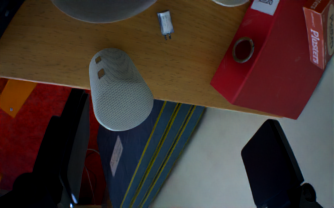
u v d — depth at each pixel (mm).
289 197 70
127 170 760
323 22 178
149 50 210
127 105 146
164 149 685
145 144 648
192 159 723
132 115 153
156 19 193
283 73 244
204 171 659
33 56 161
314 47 229
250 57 212
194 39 222
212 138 650
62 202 51
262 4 199
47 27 153
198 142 708
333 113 317
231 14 220
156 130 620
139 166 689
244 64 218
